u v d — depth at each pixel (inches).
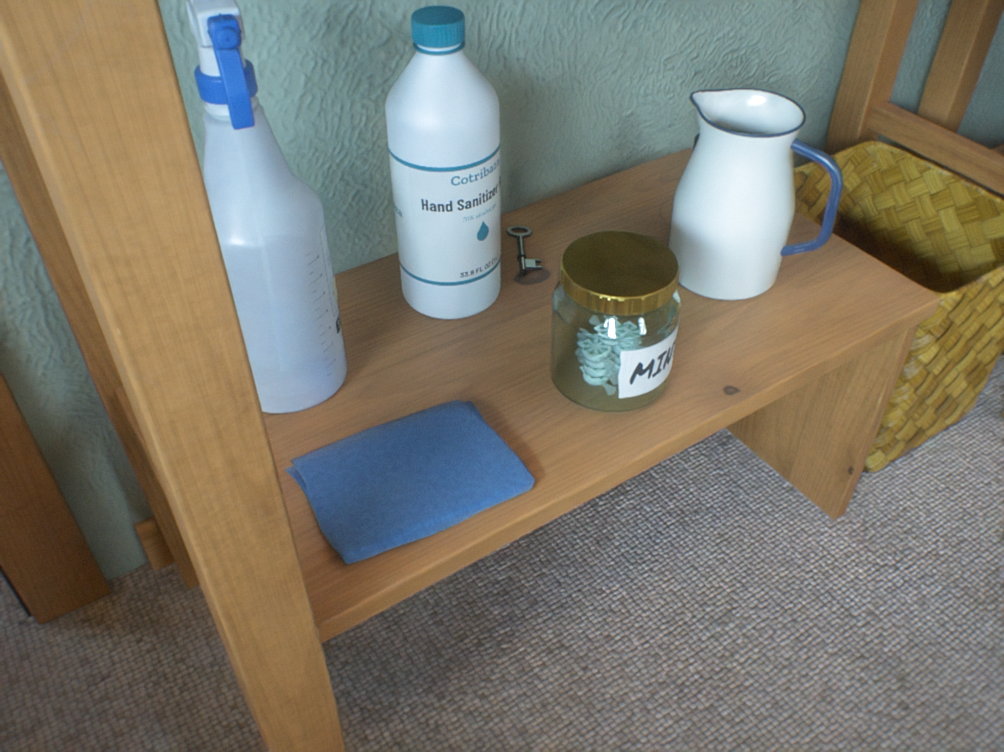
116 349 13.24
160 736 31.62
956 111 47.07
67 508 32.40
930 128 41.21
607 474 24.87
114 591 36.01
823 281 31.31
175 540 34.02
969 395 41.25
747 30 38.94
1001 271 34.70
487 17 31.38
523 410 26.65
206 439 14.77
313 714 21.34
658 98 38.28
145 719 32.08
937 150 41.01
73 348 29.74
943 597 35.76
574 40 34.07
